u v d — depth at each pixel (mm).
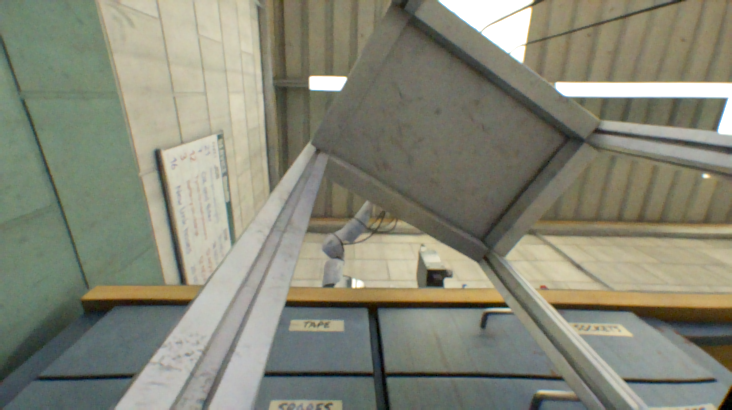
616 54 2300
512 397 431
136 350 494
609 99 2362
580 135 457
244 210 1623
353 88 430
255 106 1785
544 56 2289
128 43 749
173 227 938
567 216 2606
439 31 407
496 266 489
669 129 361
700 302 631
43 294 557
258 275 156
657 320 615
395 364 476
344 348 504
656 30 2245
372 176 515
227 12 1345
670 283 1767
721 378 488
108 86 689
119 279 732
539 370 474
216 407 88
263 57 1875
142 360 476
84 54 630
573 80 2322
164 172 878
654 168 2535
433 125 487
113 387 435
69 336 542
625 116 2411
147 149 822
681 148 339
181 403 90
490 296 625
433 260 1030
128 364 470
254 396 97
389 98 472
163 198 897
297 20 2188
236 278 136
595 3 2191
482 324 552
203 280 1131
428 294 628
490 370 471
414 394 430
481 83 466
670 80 2335
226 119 1358
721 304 626
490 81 465
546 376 467
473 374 465
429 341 522
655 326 599
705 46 2279
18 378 465
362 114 480
